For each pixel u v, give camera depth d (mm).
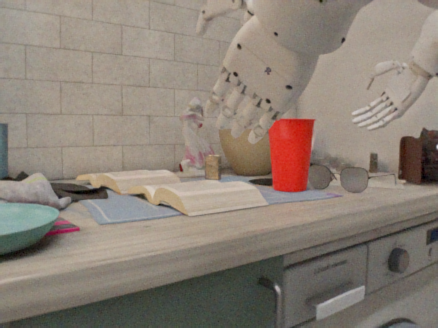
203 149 987
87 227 455
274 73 333
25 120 845
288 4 241
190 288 427
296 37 263
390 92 822
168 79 1052
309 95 1308
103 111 951
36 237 357
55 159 889
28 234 340
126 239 406
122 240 402
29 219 430
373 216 581
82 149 926
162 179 776
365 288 691
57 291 310
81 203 606
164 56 1040
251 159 965
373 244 690
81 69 911
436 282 876
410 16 1014
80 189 672
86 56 916
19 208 440
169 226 464
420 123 1010
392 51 1062
